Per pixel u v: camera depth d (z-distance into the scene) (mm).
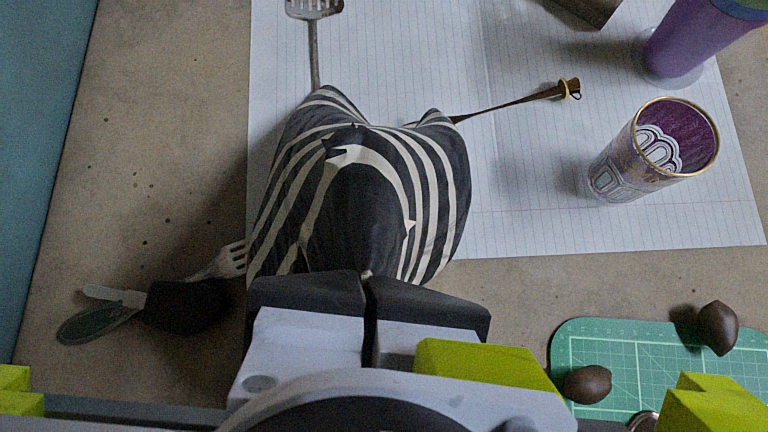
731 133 415
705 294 377
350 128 213
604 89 424
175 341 359
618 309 372
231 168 397
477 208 392
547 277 378
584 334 364
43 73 378
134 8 438
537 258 382
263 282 108
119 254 376
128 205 387
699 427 87
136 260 375
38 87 374
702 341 364
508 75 426
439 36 435
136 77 419
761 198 400
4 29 338
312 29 435
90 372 352
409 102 417
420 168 249
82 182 392
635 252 385
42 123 380
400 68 426
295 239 268
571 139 410
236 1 442
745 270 383
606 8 417
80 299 366
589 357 359
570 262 382
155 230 382
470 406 72
